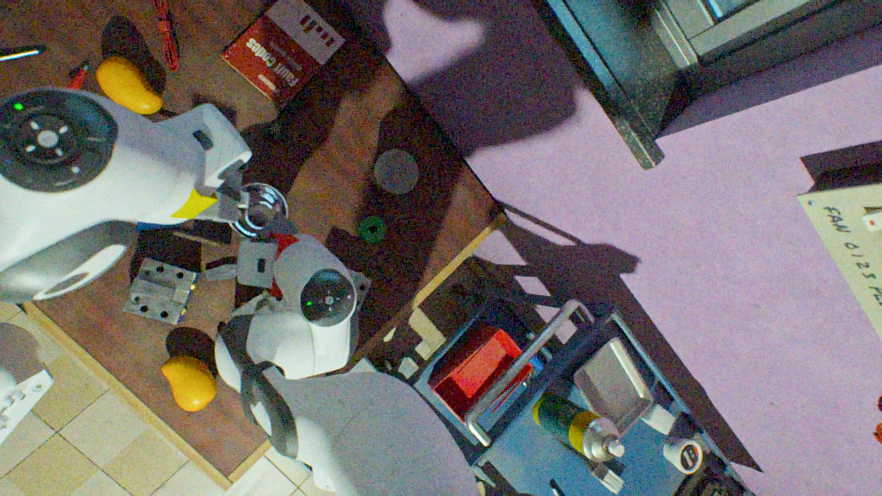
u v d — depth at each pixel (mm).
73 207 299
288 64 924
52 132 283
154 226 811
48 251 316
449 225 1043
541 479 812
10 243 301
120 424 1256
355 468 352
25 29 787
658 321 920
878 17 432
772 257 595
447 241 1041
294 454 425
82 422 1227
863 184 415
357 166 975
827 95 419
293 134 932
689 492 912
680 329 880
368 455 351
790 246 562
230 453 879
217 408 873
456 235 1048
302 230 934
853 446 736
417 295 1012
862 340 579
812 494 939
